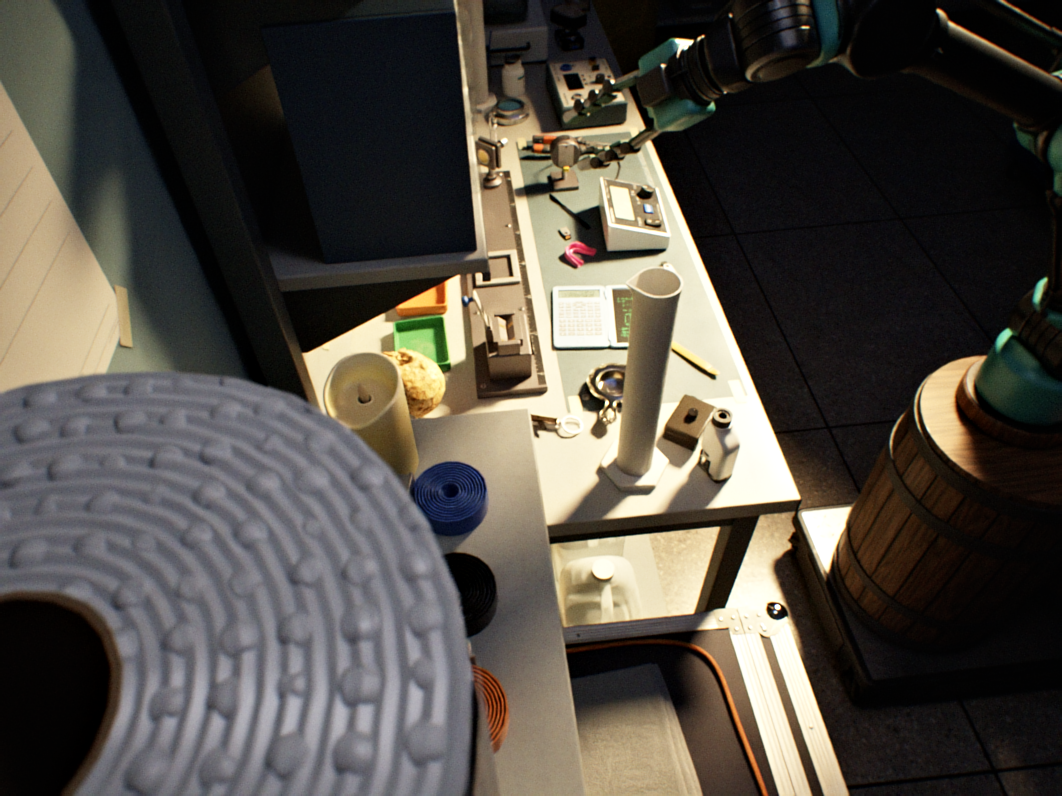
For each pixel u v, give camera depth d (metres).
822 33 0.738
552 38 2.181
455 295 1.460
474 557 0.688
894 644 1.722
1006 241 2.898
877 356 2.537
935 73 0.812
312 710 0.128
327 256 0.817
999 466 1.329
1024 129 0.916
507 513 0.747
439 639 0.135
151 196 0.655
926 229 2.970
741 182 3.242
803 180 3.229
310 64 0.666
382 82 0.683
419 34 0.655
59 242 0.499
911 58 0.764
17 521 0.156
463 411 1.264
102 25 0.595
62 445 0.169
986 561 1.409
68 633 0.155
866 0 0.717
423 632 0.136
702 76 0.791
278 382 0.874
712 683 1.190
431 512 0.725
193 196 0.689
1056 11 4.171
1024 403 1.307
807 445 2.308
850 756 1.725
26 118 0.477
